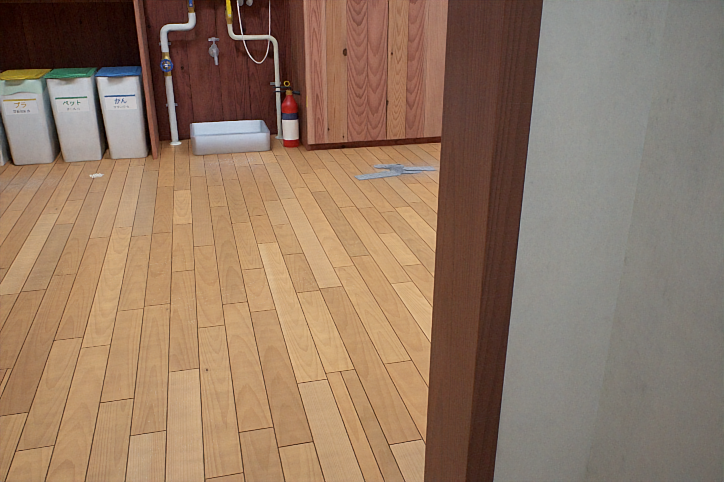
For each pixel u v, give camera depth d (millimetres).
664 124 674
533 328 767
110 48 3563
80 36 3504
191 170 3235
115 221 2566
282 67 3830
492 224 687
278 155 3506
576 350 797
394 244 2349
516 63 625
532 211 705
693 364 666
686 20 631
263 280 2071
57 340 1731
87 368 1608
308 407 1463
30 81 3171
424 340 1732
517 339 767
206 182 3050
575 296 764
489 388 772
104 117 3332
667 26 657
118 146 3402
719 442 642
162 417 1430
